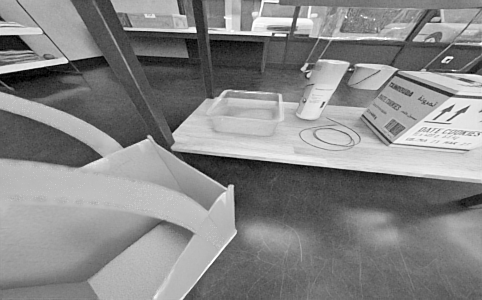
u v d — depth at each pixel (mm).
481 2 368
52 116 169
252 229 501
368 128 661
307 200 592
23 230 221
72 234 283
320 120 707
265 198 594
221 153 508
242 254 445
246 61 2556
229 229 403
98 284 384
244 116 717
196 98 1397
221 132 602
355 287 394
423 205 589
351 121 708
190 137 569
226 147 528
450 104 411
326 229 507
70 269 322
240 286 389
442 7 453
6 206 192
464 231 515
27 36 1743
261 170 710
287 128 641
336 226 516
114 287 381
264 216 537
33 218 222
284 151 519
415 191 641
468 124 449
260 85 1775
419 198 614
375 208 573
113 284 385
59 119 175
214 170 702
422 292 390
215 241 281
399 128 525
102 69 2168
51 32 1926
